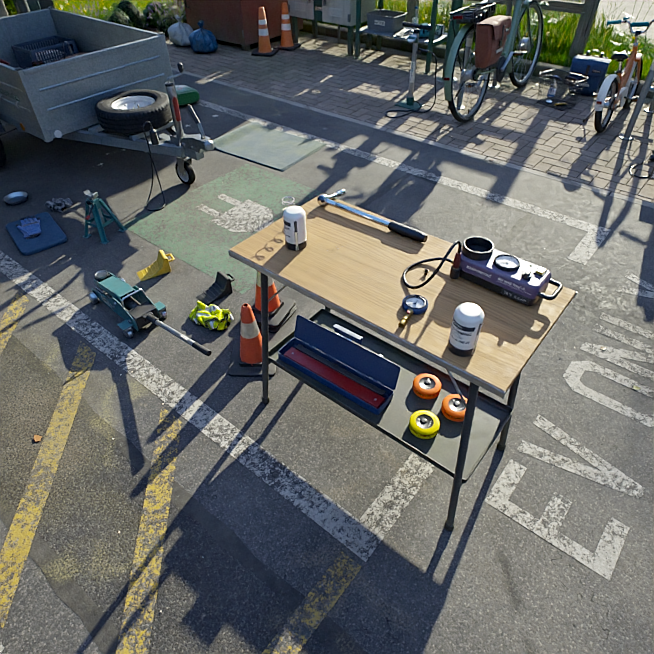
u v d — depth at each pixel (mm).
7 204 3344
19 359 2288
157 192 3434
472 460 1596
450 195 3339
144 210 3258
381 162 3718
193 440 1951
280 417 2025
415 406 1757
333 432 1968
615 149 3823
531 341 1248
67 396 2122
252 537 1667
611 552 1611
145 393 2129
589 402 2056
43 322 2471
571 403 2054
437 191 3382
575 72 4568
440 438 1658
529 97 4681
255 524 1699
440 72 5271
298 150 3890
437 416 1724
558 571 1572
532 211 3170
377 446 1918
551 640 1434
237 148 3935
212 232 3048
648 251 2832
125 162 3789
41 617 1499
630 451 1884
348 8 5440
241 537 1667
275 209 3238
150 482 1820
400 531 1674
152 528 1694
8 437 1975
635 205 3206
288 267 1492
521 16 4407
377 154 3823
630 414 2008
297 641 1441
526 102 4585
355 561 1604
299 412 2042
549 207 3205
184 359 2271
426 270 1455
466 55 4212
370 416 1728
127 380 2184
